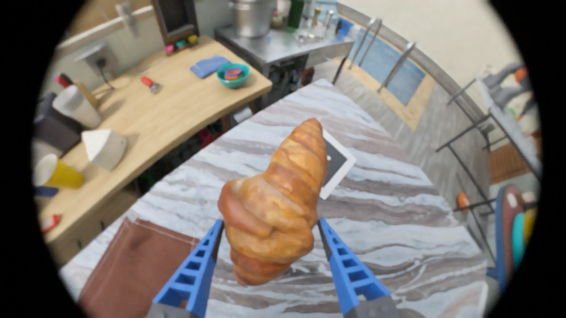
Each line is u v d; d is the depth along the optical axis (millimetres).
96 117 288
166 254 145
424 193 238
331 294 157
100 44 281
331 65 1916
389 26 2767
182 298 59
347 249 87
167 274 136
